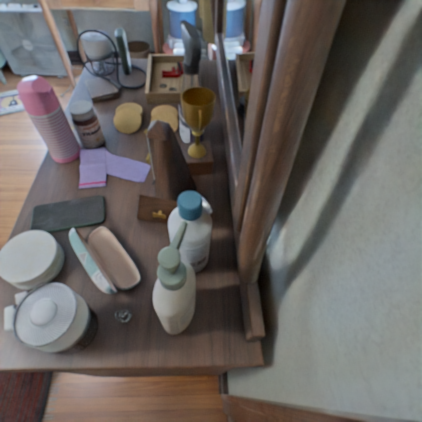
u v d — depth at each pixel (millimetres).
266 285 491
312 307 302
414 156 162
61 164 645
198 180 632
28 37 2133
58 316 338
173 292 315
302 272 330
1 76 2252
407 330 167
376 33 195
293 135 173
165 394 1090
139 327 443
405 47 168
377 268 195
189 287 336
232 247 535
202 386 1112
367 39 205
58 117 559
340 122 244
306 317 318
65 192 597
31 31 2094
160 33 2296
